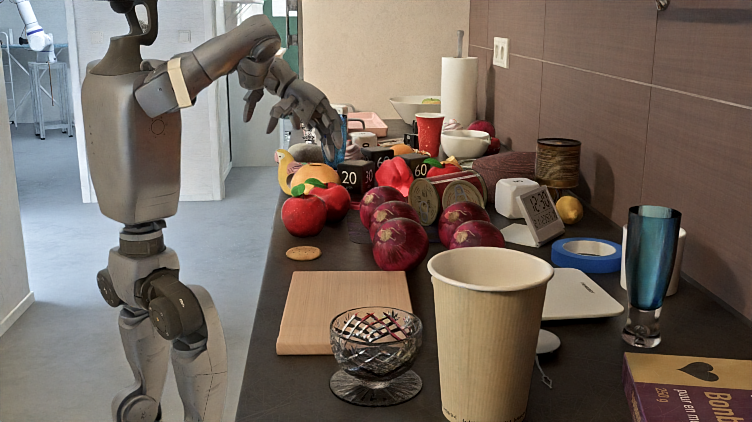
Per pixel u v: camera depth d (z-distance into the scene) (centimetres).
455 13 258.8
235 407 240.0
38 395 245.7
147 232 148.4
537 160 141.7
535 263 71.0
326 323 88.5
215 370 150.9
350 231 130.7
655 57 117.3
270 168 604.7
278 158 154.8
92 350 279.3
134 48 139.3
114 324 302.9
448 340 67.4
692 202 106.5
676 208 111.5
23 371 262.0
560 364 81.7
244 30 131.1
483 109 241.2
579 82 152.2
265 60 139.8
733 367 73.8
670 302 99.2
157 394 170.5
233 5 649.8
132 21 144.8
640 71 123.0
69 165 615.5
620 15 130.6
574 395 75.1
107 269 159.4
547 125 174.2
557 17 165.1
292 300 95.5
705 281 103.2
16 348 280.0
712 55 100.0
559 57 164.4
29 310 316.1
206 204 492.0
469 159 188.1
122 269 147.2
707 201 102.3
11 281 304.6
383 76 262.5
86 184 492.3
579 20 151.2
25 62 835.3
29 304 320.4
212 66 131.3
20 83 840.8
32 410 236.2
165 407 239.5
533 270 71.2
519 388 67.9
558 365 81.5
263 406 72.9
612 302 94.5
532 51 185.0
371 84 262.9
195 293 145.6
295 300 95.5
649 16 119.0
